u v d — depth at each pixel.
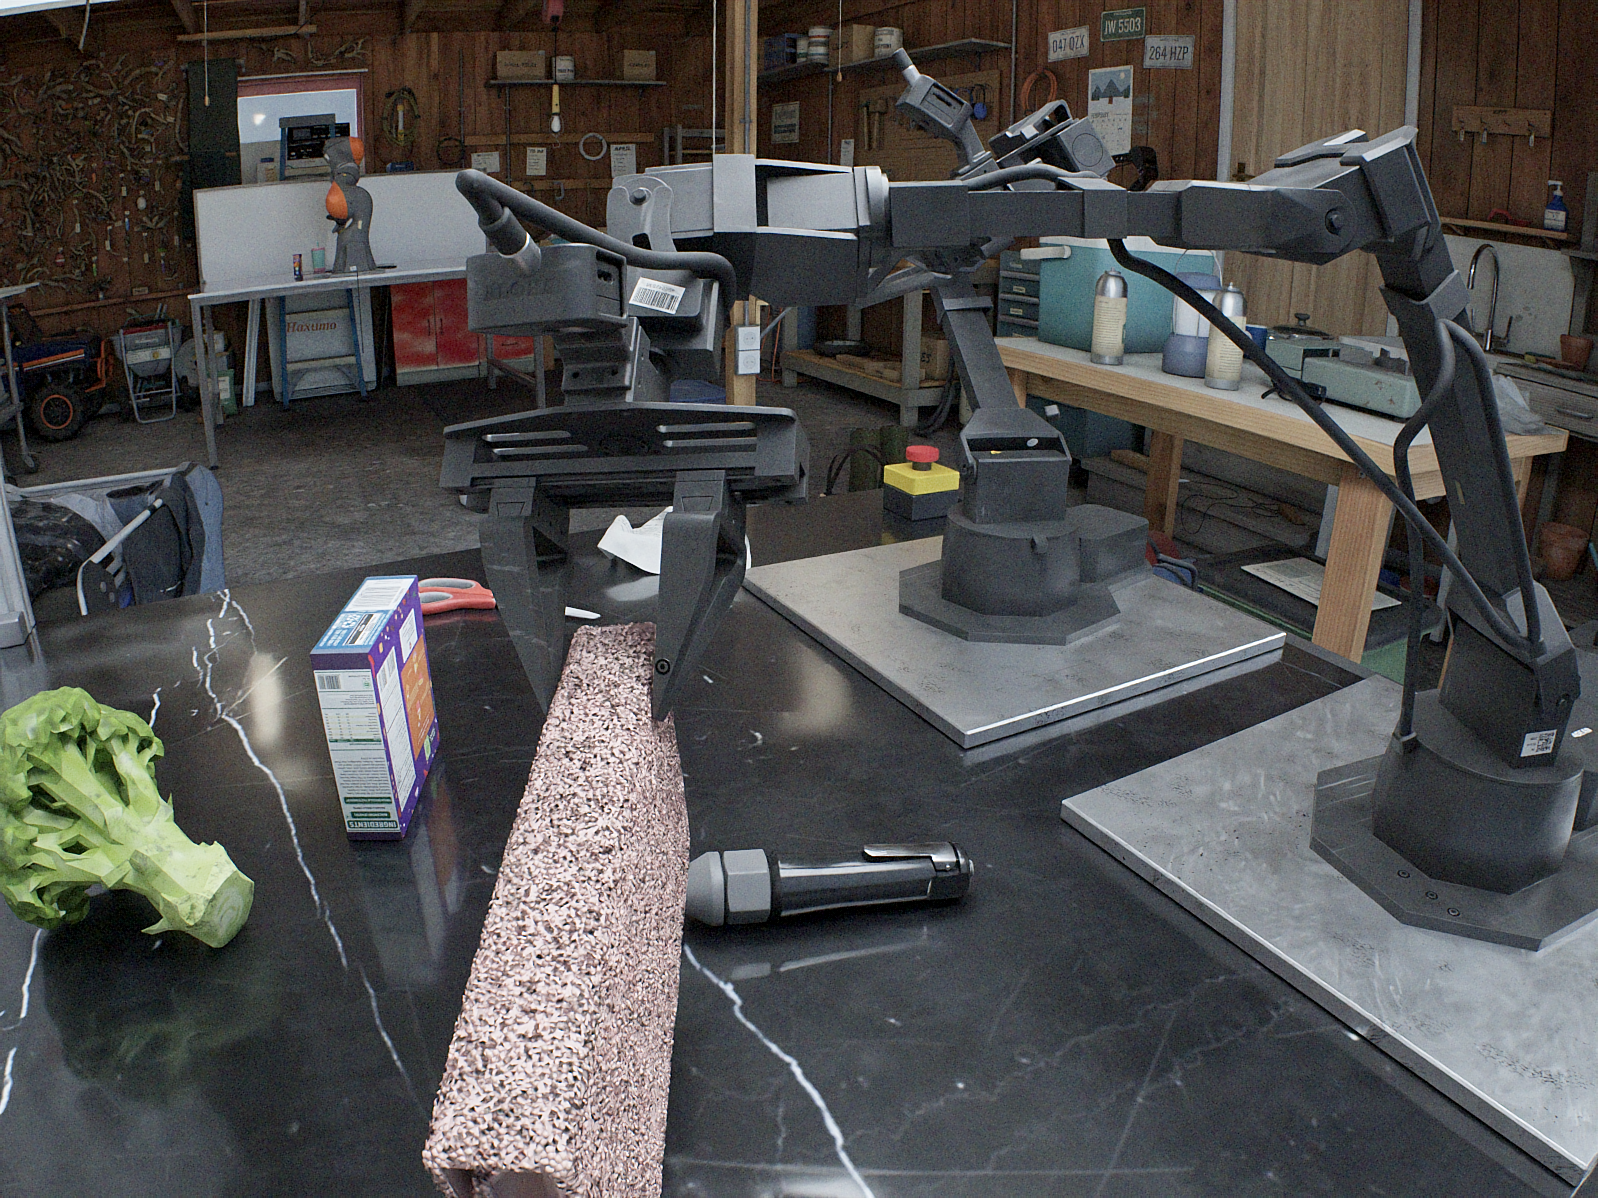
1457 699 0.561
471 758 0.706
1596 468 2.704
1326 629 1.635
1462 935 0.490
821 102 6.674
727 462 0.389
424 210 5.958
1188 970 0.506
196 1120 0.385
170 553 2.667
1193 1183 0.377
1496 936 0.480
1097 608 0.924
